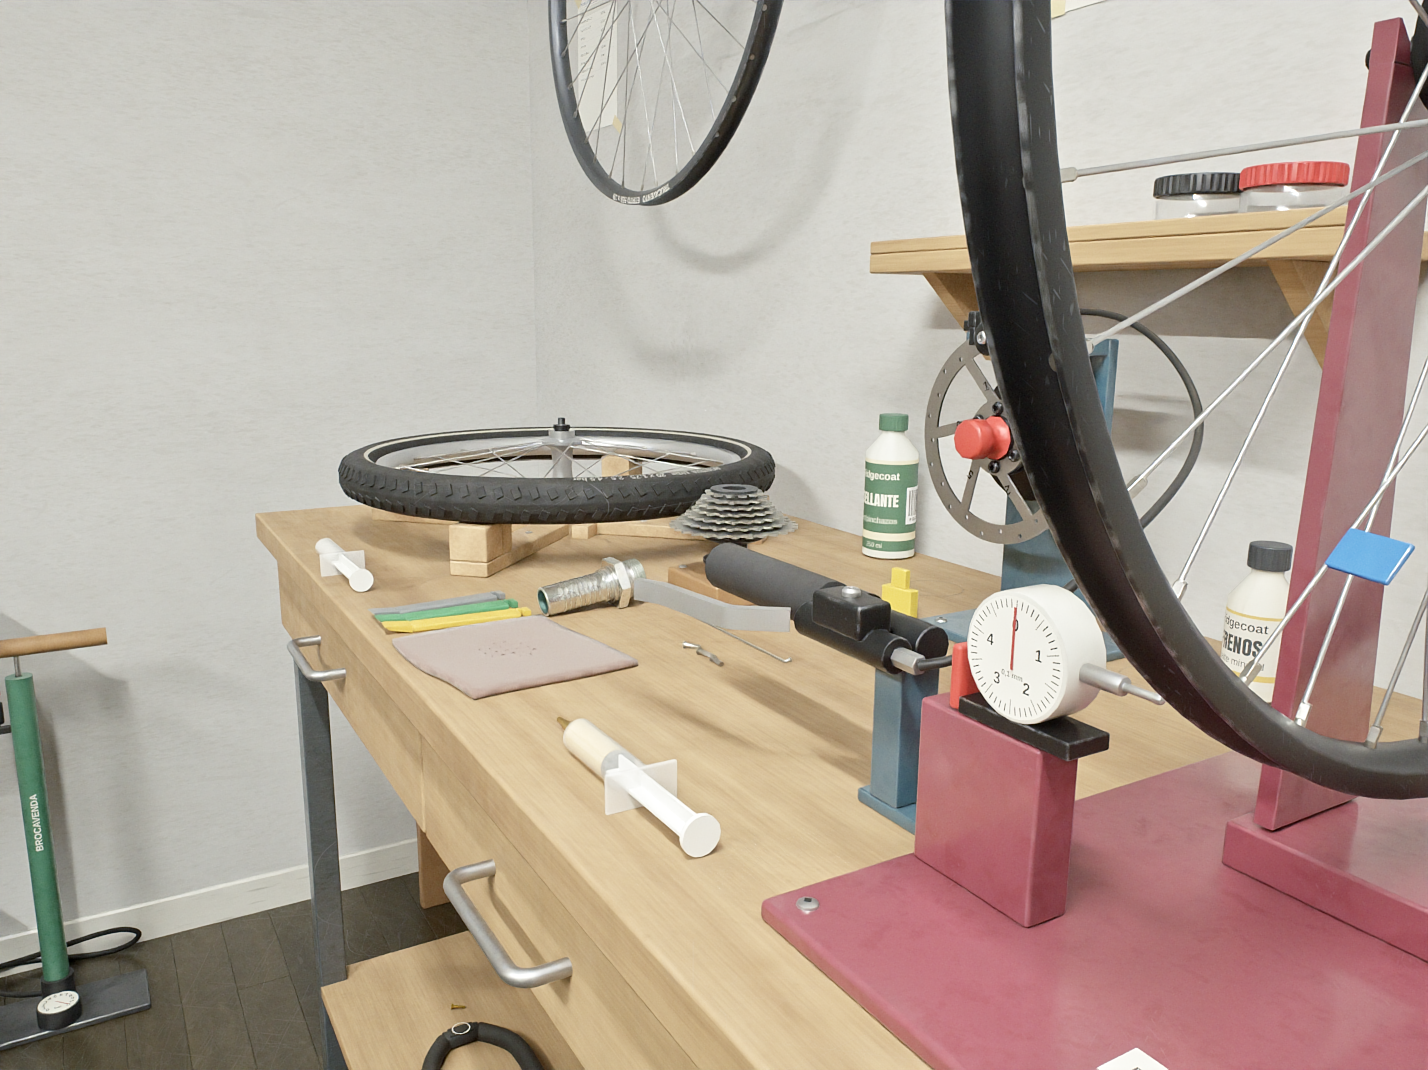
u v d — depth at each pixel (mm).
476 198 1975
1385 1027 381
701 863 509
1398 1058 365
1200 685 322
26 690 1604
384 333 1935
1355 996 398
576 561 1113
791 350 1347
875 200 1183
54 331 1681
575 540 1213
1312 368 784
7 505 1691
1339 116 751
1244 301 824
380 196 1890
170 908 1920
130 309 1728
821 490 1321
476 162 1963
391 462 1236
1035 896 437
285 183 1809
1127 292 914
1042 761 424
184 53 1702
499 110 1967
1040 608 415
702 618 592
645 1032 495
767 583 627
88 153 1662
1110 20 903
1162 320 888
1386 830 479
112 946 1881
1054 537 310
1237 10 807
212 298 1785
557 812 559
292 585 1254
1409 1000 396
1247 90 806
